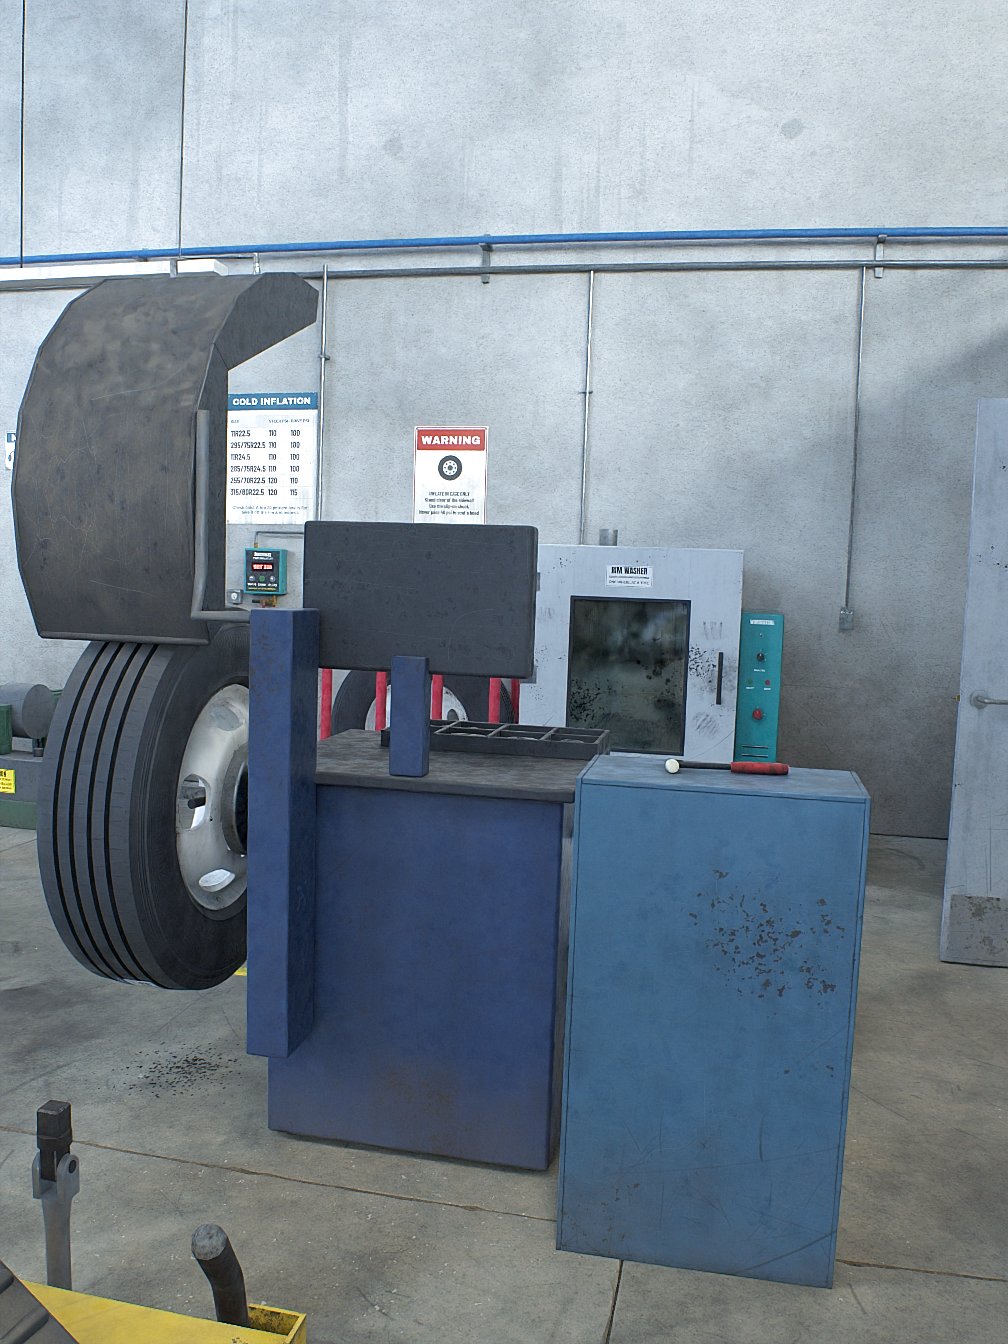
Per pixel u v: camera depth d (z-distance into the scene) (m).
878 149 5.882
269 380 6.718
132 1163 2.520
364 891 2.554
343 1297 2.076
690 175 6.102
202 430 2.384
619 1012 2.184
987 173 5.776
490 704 5.759
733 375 6.143
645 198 6.164
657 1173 2.194
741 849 2.108
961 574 5.973
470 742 2.849
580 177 6.229
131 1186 2.424
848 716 6.160
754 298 6.085
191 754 2.716
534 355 6.367
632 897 2.160
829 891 2.079
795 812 2.081
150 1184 2.436
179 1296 2.054
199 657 2.672
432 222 6.429
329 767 2.570
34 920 4.214
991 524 3.916
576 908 2.185
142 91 6.744
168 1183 2.444
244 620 2.378
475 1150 2.549
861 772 6.169
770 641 5.118
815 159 5.955
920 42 5.790
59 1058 3.044
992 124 5.749
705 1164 2.172
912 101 5.824
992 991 3.797
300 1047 2.621
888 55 5.830
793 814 2.082
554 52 6.201
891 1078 3.099
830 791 2.102
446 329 6.463
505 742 2.830
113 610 2.538
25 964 3.748
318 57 6.492
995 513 3.910
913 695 6.077
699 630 5.100
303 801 2.459
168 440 2.414
